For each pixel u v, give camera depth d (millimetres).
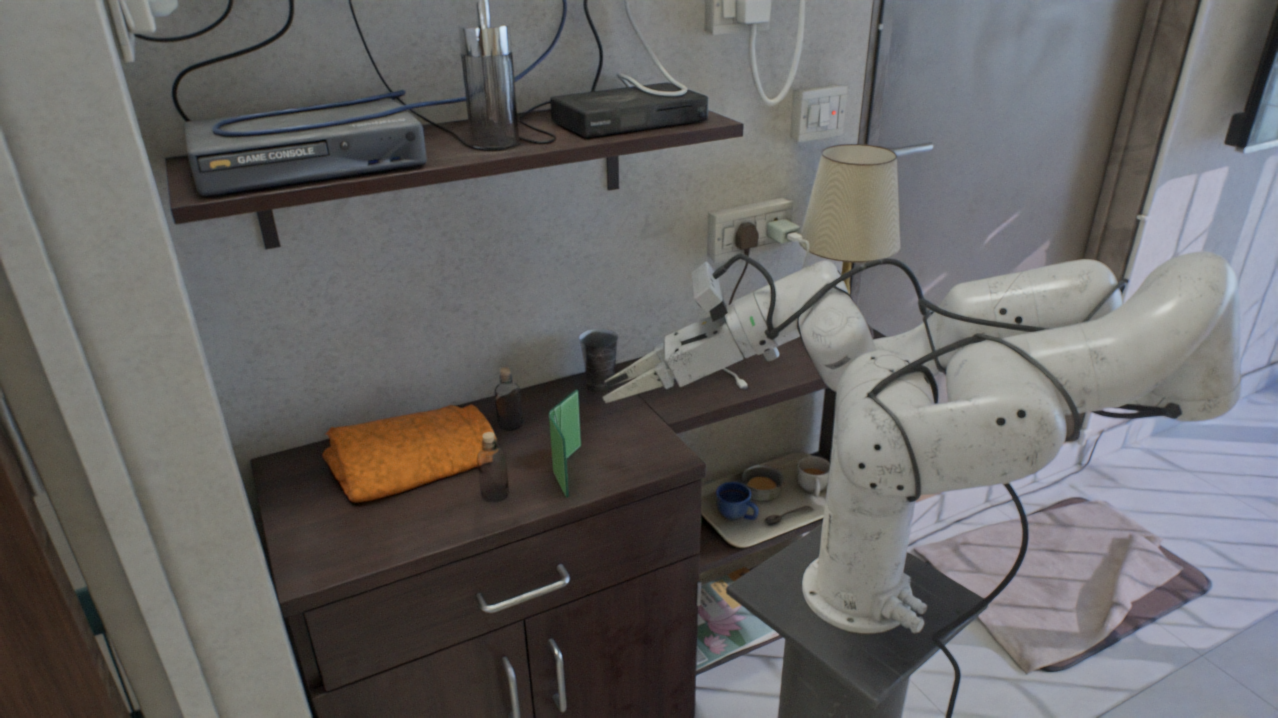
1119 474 2413
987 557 2102
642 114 1140
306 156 949
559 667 1259
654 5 1286
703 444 1731
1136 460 2470
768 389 1452
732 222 1490
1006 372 778
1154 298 782
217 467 838
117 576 838
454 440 1267
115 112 675
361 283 1261
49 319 704
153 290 743
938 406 767
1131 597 1971
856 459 794
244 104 1090
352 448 1206
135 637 875
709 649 1725
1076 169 2060
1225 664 1825
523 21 1207
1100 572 2051
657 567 1319
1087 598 1977
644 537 1277
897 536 921
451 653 1198
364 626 1107
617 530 1245
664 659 1424
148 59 1022
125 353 754
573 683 1344
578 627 1294
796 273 1057
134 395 773
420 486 1230
